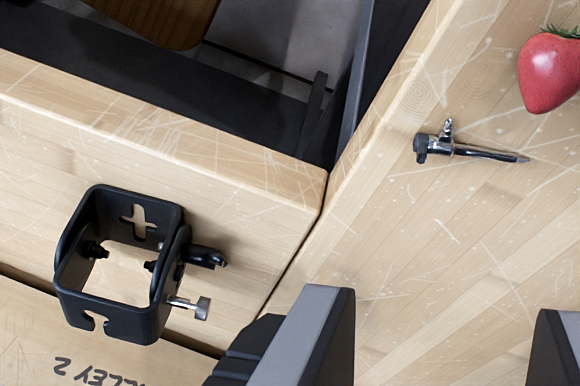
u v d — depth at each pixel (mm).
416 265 289
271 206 275
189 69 1221
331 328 60
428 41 191
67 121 258
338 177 267
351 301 71
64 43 1144
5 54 271
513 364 352
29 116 260
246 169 275
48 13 1188
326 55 1282
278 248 303
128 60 1174
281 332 60
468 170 230
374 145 230
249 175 273
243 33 1281
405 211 258
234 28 1276
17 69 267
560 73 161
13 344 356
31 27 1142
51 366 358
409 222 263
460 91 201
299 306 66
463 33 182
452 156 226
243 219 289
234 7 1232
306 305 66
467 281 291
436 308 318
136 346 392
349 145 269
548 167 219
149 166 271
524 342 328
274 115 1215
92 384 363
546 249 258
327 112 885
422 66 196
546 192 230
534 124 205
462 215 252
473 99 202
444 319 325
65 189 301
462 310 314
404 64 215
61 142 270
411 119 215
